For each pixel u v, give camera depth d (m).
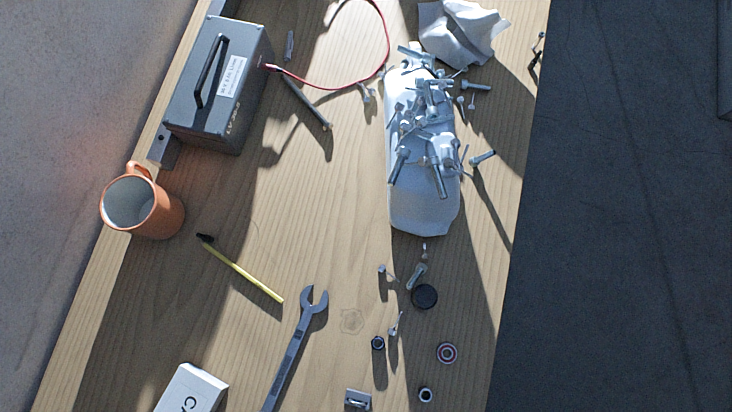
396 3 0.745
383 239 0.634
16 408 0.563
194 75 0.619
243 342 0.597
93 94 0.576
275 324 0.603
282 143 0.677
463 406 0.572
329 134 0.680
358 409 0.573
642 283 1.448
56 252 0.576
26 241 0.522
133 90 0.656
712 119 1.609
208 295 0.615
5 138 0.462
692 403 1.344
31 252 0.534
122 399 0.578
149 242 0.637
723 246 1.478
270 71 0.668
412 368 0.586
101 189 0.638
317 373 0.585
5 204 0.481
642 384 1.362
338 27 0.733
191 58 0.627
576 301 1.436
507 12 0.738
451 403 0.573
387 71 0.703
